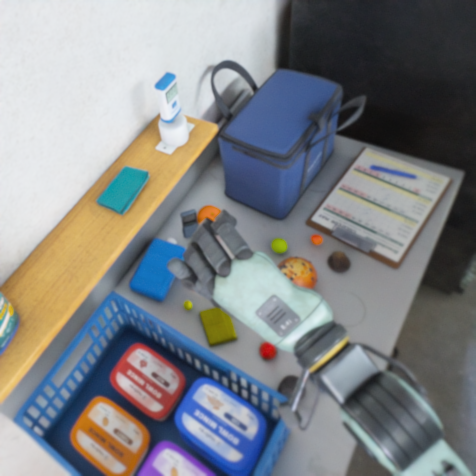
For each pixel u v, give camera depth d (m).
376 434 0.464
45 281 0.877
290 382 0.932
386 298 1.043
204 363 0.940
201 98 1.287
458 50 1.214
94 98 0.929
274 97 1.201
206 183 1.368
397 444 0.461
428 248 1.100
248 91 1.464
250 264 0.539
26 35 0.747
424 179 1.220
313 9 1.378
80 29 0.836
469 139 1.356
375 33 1.313
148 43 1.010
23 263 0.915
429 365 1.722
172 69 1.121
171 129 1.010
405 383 0.487
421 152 1.479
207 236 0.586
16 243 0.890
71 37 0.825
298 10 1.409
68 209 0.981
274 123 1.139
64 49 0.822
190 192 1.357
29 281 0.884
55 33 0.793
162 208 1.263
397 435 0.462
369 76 1.413
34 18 0.749
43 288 0.867
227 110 1.221
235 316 0.564
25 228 0.896
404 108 1.413
